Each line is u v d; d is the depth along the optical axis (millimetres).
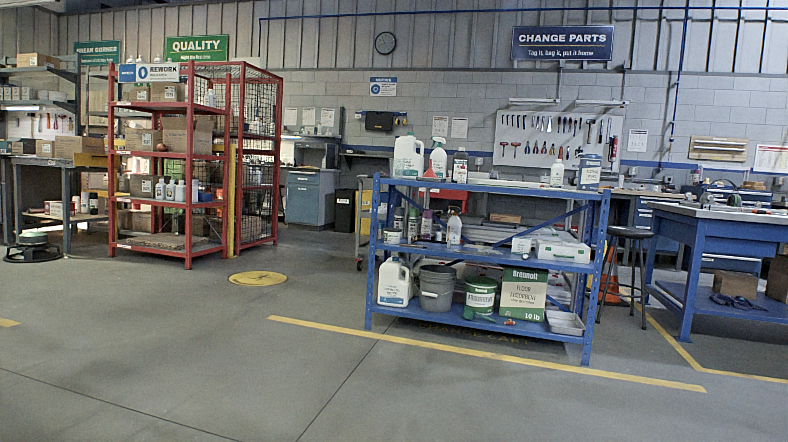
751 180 5043
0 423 1367
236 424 1493
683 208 2657
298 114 6567
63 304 2509
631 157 5393
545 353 2292
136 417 1481
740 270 4638
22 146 4035
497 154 5829
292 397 1698
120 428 1412
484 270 3165
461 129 5943
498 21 5705
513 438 1518
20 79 7248
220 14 6821
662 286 3101
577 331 2189
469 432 1540
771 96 4901
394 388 1826
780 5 4806
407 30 6051
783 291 2796
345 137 6426
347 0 6249
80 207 3996
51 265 3328
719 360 2307
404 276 2625
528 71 5635
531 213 5797
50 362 1808
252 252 4350
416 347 2271
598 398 1835
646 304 3346
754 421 1690
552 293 2611
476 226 2846
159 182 3668
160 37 7213
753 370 2192
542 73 5590
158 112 4063
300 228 6050
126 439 1359
